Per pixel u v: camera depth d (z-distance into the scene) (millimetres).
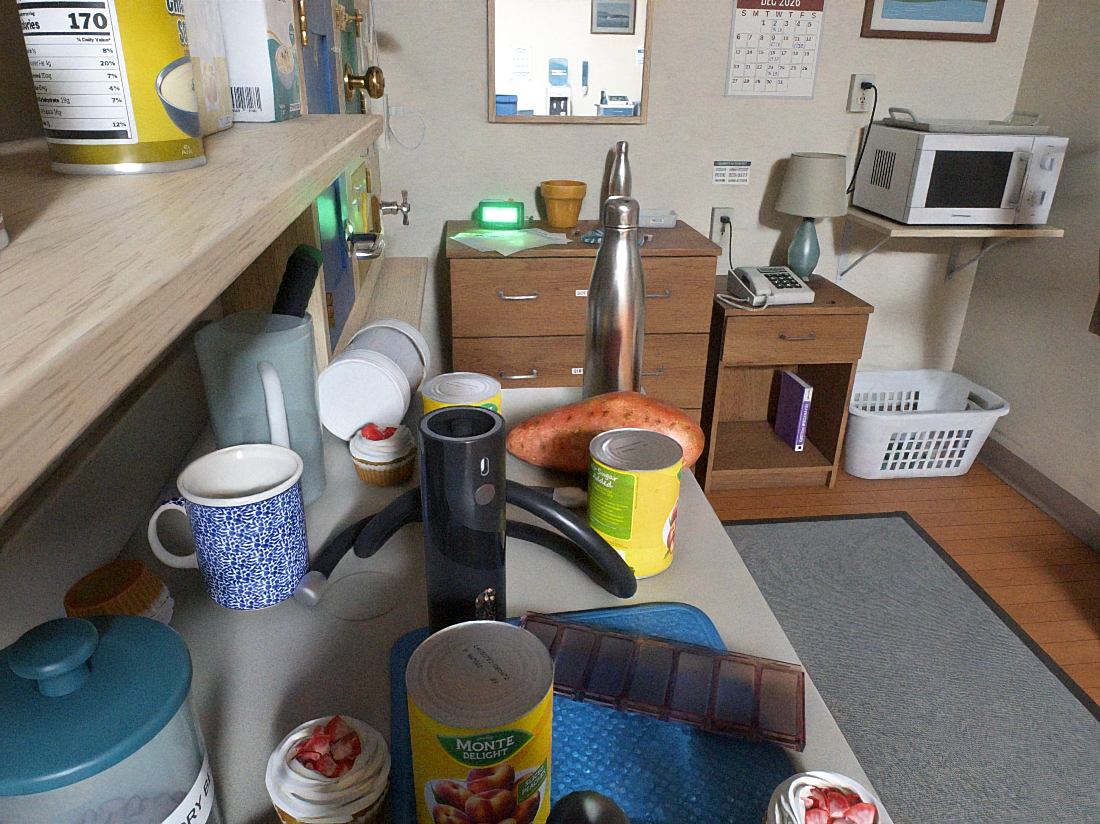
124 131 371
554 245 2165
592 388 907
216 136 573
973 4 2399
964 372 2868
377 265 1730
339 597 607
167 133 384
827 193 2335
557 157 2467
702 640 567
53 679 323
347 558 655
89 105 363
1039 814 1443
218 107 602
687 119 2462
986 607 2011
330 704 505
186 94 392
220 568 564
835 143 2544
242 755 466
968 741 1604
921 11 2392
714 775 458
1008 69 2505
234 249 270
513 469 804
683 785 451
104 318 171
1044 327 2459
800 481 2587
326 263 1067
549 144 2448
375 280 1681
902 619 1964
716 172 2538
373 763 415
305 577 593
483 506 468
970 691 1735
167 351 819
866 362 2889
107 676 338
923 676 1778
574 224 2409
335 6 1195
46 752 302
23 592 506
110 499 637
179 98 387
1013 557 2228
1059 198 2376
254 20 668
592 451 623
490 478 464
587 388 915
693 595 617
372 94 1315
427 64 2316
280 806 396
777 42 2391
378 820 422
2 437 130
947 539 2311
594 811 205
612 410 746
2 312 171
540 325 2213
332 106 1155
